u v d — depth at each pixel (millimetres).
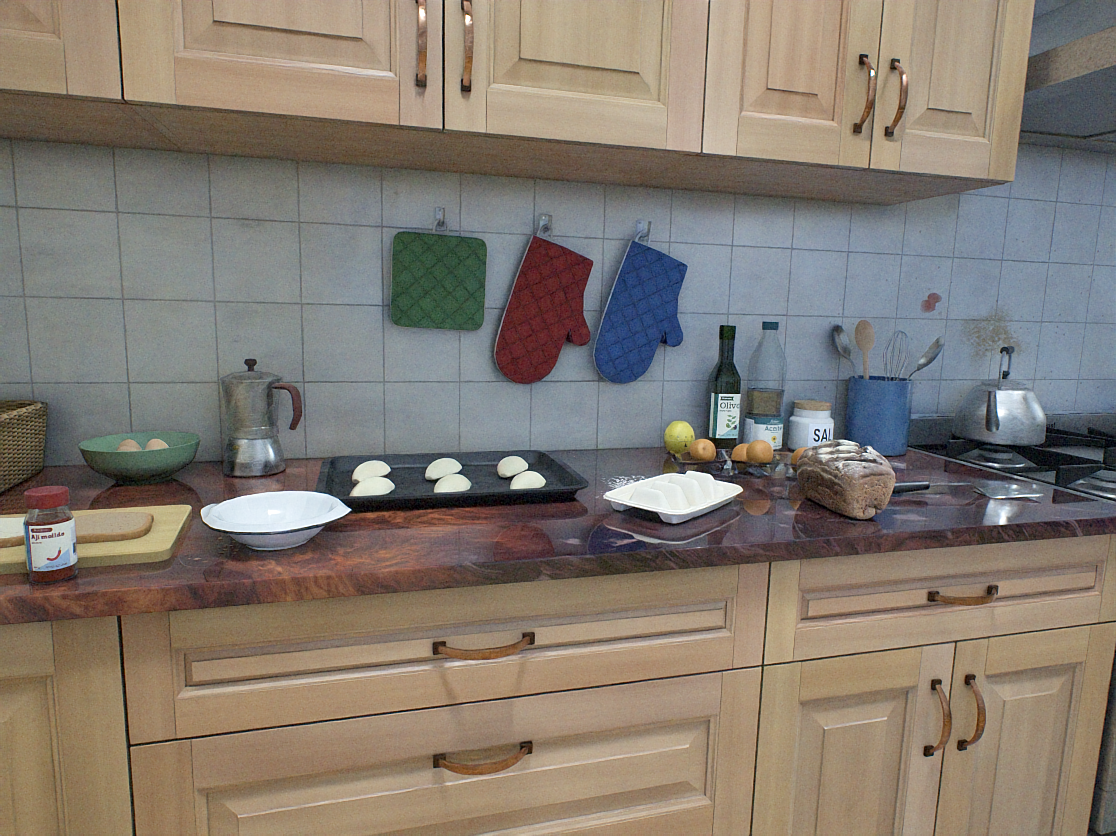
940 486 1291
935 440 1720
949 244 1718
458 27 1033
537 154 1199
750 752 1023
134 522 888
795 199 1589
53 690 764
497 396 1473
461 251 1374
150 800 806
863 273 1665
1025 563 1113
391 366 1406
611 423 1550
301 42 987
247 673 815
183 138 1147
